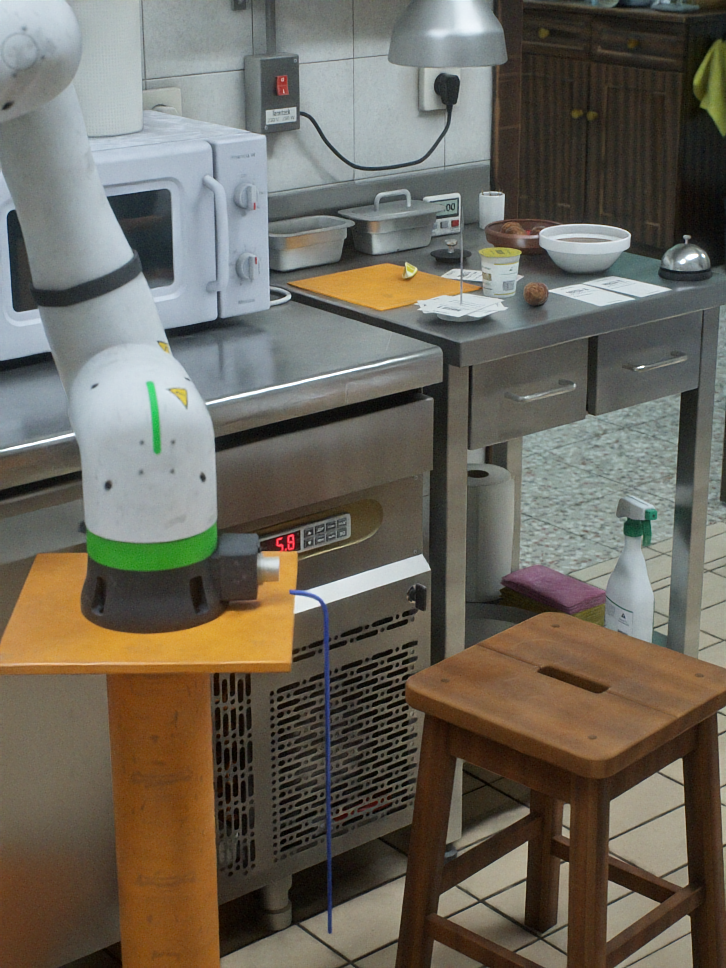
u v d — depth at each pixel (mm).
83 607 1930
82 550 2280
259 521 2477
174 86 2886
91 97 2552
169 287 2571
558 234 3027
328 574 2582
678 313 2862
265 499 2445
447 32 2697
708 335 2969
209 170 2555
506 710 2291
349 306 2768
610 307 2762
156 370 1892
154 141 2545
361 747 2790
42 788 2336
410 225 3095
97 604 1920
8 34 1682
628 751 2205
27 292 2439
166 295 2570
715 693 2336
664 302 2835
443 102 3204
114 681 1956
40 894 2378
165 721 1952
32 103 1731
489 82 3299
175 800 1986
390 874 2873
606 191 6752
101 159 2449
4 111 1723
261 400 2374
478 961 2414
